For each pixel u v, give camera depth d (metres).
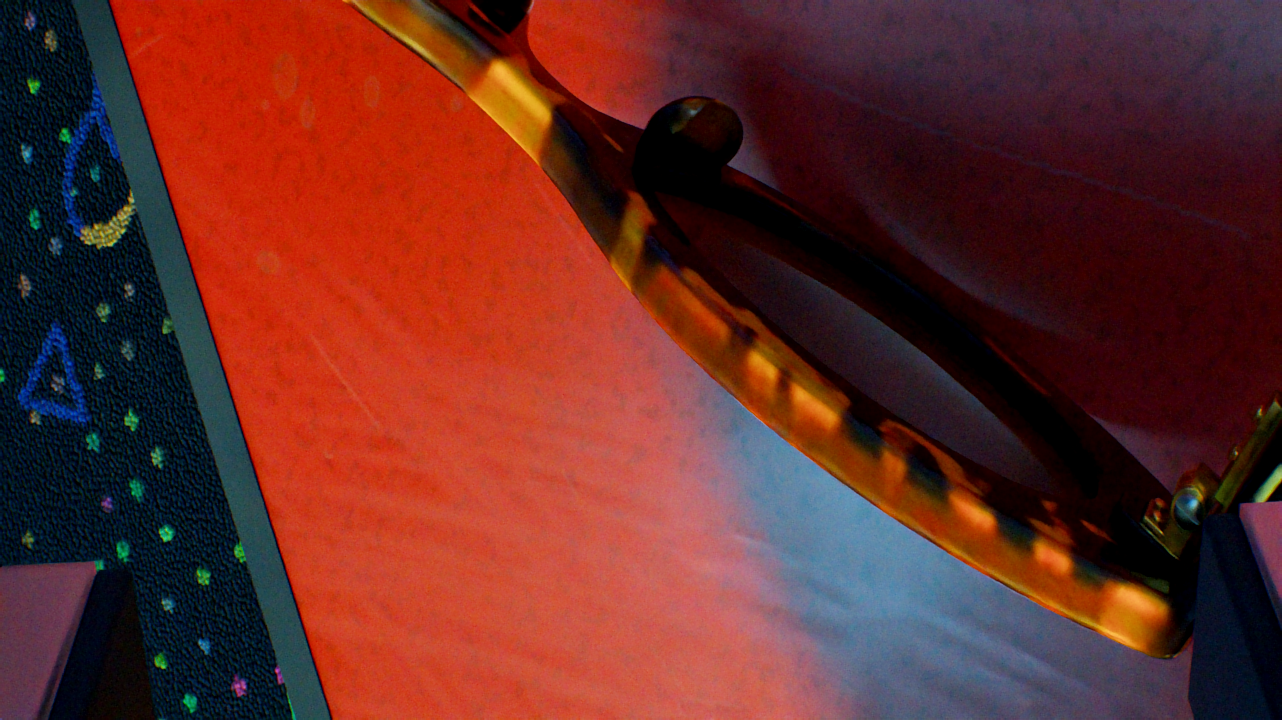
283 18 0.243
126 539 1.155
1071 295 0.214
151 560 1.150
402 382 0.243
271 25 0.243
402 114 0.239
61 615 0.104
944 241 0.218
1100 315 0.213
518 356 0.237
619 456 0.234
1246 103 0.205
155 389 1.135
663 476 0.232
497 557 0.241
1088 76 0.210
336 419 0.247
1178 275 0.209
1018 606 0.220
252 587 1.129
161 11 0.248
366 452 0.246
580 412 0.235
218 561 1.135
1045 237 0.214
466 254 0.238
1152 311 0.211
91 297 1.143
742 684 0.232
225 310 0.250
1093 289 0.213
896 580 0.224
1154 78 0.208
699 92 0.225
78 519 1.165
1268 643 0.099
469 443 0.241
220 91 0.247
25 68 1.140
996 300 0.216
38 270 1.153
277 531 0.252
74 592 0.106
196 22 0.247
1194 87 0.207
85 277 1.143
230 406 0.251
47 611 0.104
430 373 0.241
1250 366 0.208
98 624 0.104
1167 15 0.207
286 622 0.252
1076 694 0.219
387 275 0.242
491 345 0.238
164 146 0.251
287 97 0.244
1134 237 0.211
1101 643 0.217
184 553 1.142
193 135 0.249
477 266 0.238
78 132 1.132
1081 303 0.213
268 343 0.249
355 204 0.242
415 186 0.239
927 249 0.218
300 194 0.245
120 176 1.126
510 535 0.240
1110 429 0.214
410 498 0.244
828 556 0.227
